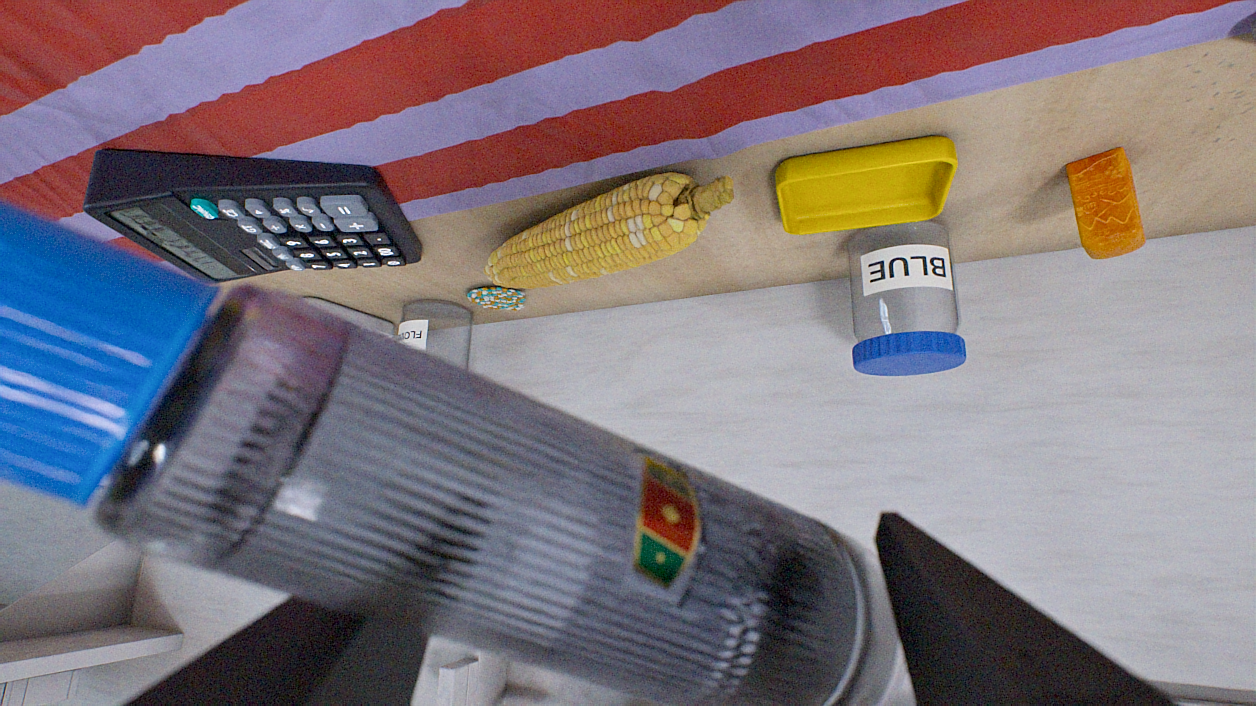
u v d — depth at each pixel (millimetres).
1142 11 229
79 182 367
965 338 454
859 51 251
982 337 450
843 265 473
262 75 272
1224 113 287
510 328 632
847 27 239
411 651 78
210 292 53
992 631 64
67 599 722
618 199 342
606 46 251
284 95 285
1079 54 251
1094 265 431
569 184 359
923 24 237
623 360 569
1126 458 399
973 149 319
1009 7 228
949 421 446
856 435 470
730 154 327
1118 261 426
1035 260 447
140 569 785
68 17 241
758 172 344
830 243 434
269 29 245
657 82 268
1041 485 414
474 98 284
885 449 459
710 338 538
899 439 457
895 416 462
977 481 430
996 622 66
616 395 563
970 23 236
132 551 786
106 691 759
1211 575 369
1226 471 377
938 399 452
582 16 236
